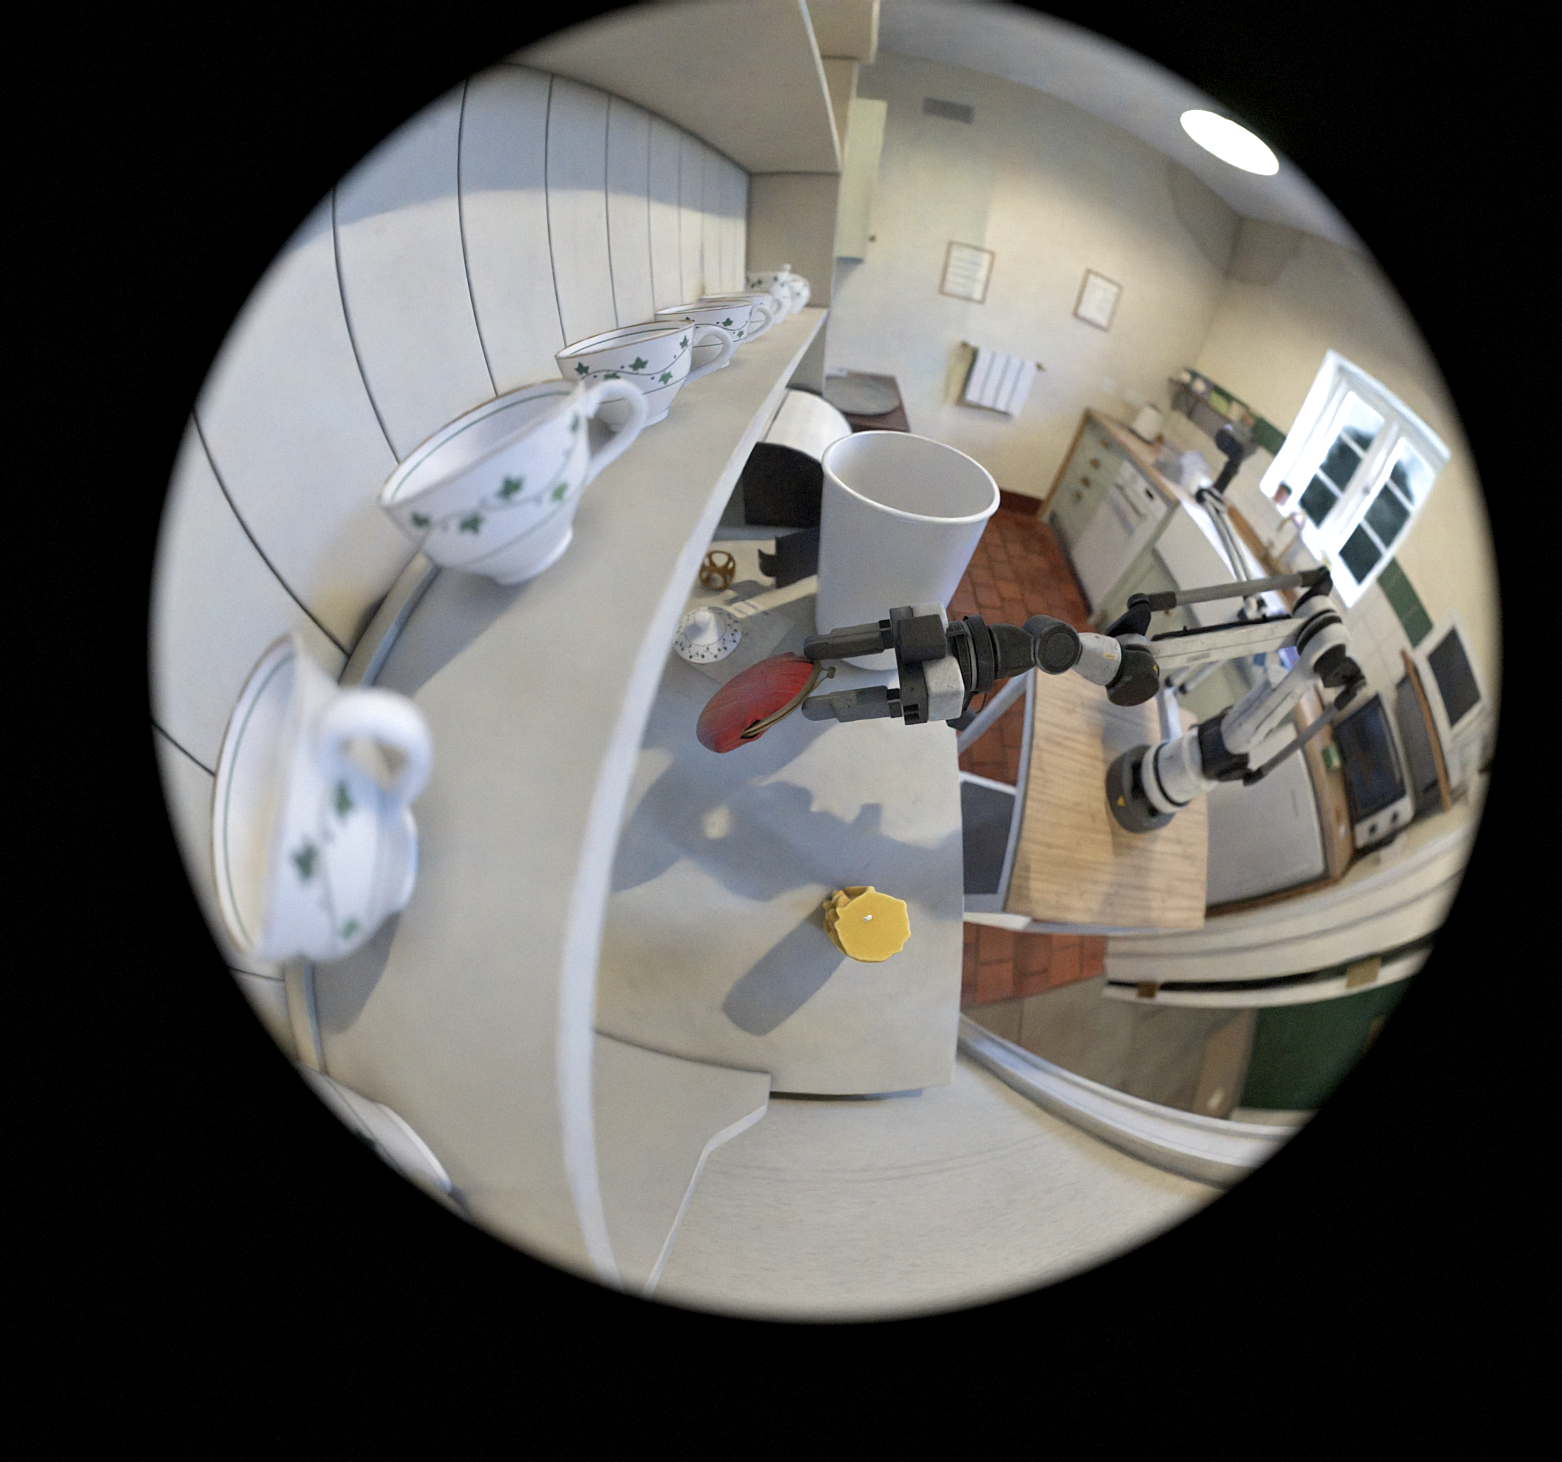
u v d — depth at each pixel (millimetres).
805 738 492
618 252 202
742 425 202
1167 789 416
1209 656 263
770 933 352
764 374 268
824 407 763
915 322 1513
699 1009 288
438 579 121
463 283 84
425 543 76
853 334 1607
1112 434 1519
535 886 67
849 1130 185
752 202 405
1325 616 152
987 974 934
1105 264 952
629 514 147
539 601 118
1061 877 447
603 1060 191
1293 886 405
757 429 219
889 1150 145
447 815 71
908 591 414
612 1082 158
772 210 424
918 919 369
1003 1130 146
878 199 954
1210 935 530
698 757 465
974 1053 344
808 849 412
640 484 161
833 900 301
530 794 81
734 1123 144
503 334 139
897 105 448
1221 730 339
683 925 345
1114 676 288
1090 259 962
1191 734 409
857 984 322
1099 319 1229
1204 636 251
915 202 945
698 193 256
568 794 83
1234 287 594
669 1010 282
